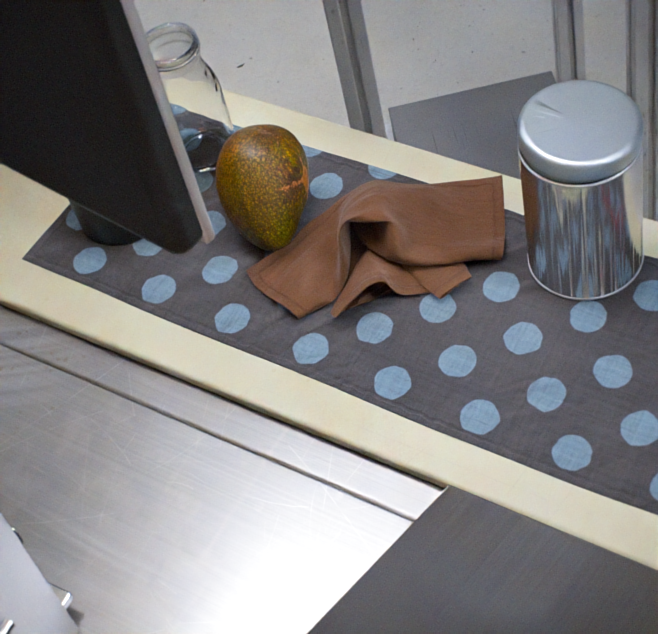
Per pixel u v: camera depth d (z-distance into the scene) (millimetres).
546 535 961
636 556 959
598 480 996
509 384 1056
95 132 300
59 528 1061
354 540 1015
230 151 1137
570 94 1020
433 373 1073
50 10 273
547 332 1078
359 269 1122
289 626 984
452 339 1088
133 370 1138
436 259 1117
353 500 1035
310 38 2711
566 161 983
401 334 1099
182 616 1001
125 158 299
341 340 1105
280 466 1062
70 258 1202
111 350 1154
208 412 1102
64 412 1124
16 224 1238
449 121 2169
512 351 1073
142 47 280
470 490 1010
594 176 987
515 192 1167
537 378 1055
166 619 1002
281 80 2655
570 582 922
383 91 2594
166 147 298
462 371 1069
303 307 1118
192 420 1100
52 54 286
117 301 1167
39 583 922
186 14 2812
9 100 316
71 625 971
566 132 999
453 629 877
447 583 913
